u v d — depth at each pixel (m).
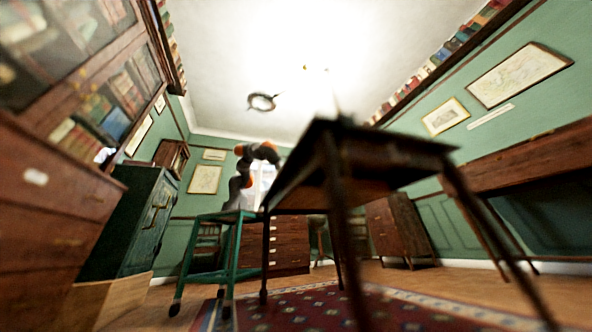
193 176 3.136
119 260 1.033
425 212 2.434
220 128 3.751
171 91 2.419
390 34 2.258
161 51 1.506
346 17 2.058
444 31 2.267
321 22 2.088
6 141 0.536
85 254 0.888
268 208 1.375
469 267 1.897
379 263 2.815
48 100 0.743
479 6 2.043
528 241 1.553
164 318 1.002
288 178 0.916
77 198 0.799
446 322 0.715
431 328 0.676
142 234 1.233
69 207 0.767
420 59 2.600
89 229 0.890
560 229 1.409
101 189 0.931
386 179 1.080
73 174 0.764
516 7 1.775
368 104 3.381
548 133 1.123
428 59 2.595
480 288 1.145
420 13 2.069
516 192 1.568
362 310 0.310
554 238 1.430
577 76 1.430
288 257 2.234
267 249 1.292
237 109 3.280
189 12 1.922
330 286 1.474
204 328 0.820
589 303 0.807
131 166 1.334
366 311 0.309
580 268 1.298
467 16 2.129
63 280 0.788
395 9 2.017
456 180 0.698
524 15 1.760
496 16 1.837
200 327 0.835
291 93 3.021
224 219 1.511
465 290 1.126
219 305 1.162
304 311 0.947
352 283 0.333
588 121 0.996
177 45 2.216
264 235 1.337
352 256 0.355
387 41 2.335
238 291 1.546
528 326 0.642
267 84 2.825
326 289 1.384
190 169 3.207
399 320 0.762
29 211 0.621
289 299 1.186
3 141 0.529
